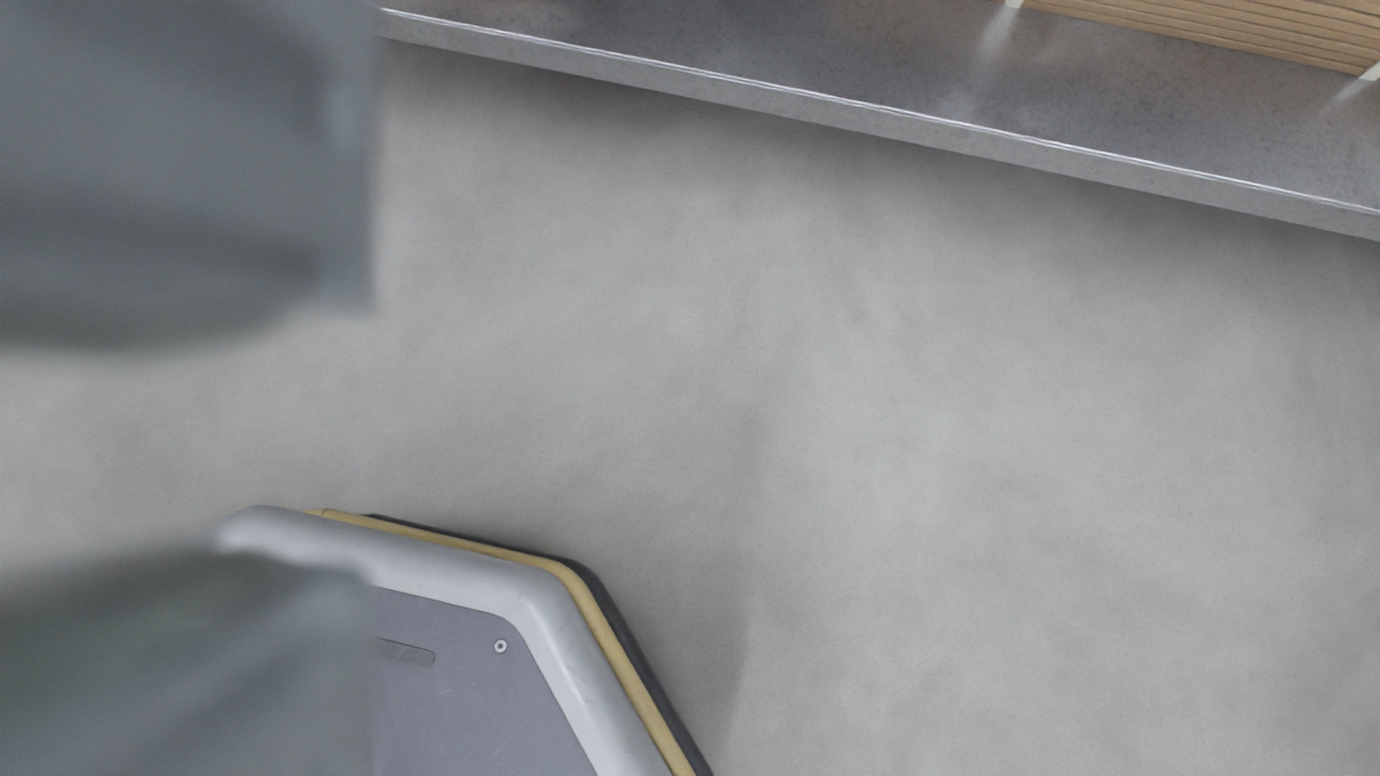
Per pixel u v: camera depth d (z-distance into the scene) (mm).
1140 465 699
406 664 407
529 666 408
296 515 445
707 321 736
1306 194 502
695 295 744
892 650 653
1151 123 516
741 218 767
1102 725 637
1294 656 653
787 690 643
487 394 714
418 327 732
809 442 704
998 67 528
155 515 680
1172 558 676
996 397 717
